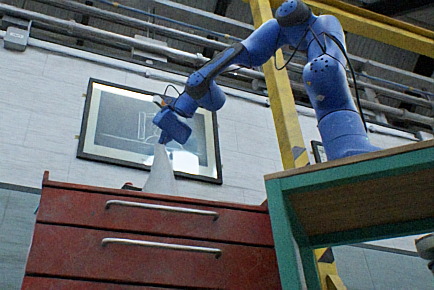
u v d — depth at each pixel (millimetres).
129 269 1000
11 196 1705
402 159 793
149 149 2063
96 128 2036
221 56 1430
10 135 1874
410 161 784
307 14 1306
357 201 968
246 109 2494
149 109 2224
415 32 2831
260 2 2339
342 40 1231
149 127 2149
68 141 1954
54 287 938
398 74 3375
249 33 3072
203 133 2246
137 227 1071
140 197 1136
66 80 2176
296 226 1015
